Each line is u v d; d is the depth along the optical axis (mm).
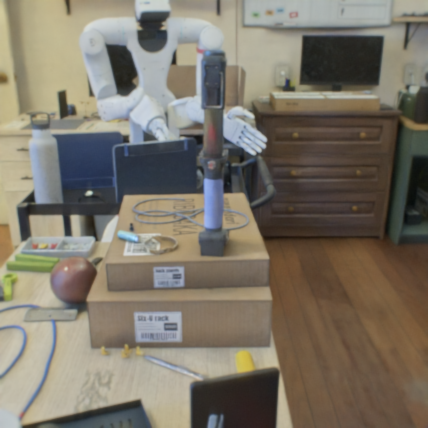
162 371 877
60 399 812
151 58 2058
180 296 915
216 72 822
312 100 2962
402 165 3093
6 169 2858
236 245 983
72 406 797
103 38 1986
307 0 3207
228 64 3344
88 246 1347
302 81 3257
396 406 1870
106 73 2057
